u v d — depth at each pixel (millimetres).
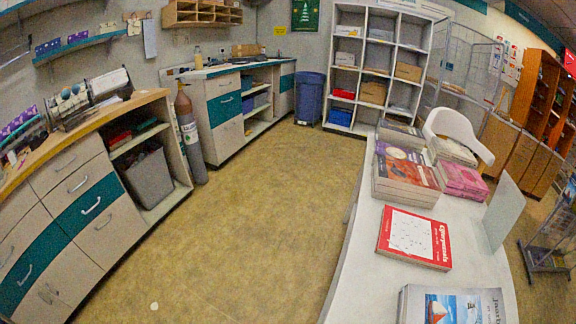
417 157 625
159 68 1373
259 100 2148
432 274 301
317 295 856
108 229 707
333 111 2444
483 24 1062
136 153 1172
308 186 1608
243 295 840
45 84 427
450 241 366
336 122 2505
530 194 1267
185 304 738
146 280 792
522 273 550
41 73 363
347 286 310
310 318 747
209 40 1799
